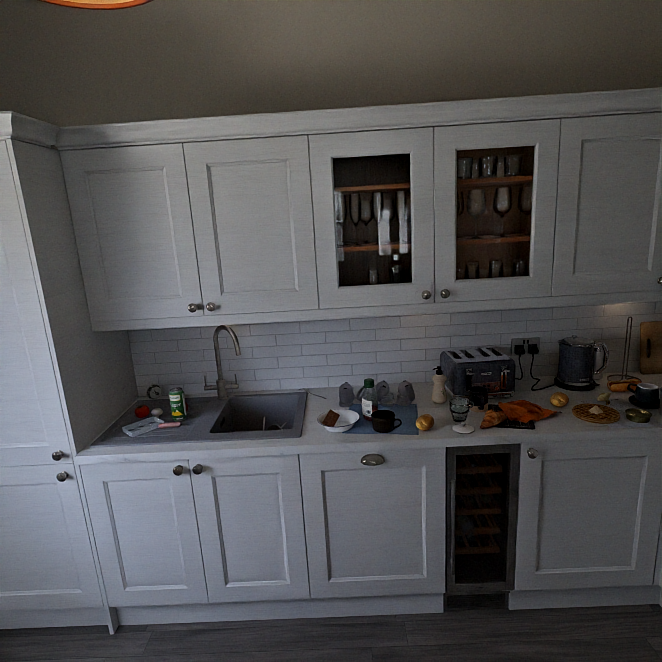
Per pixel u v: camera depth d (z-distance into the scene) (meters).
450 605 2.168
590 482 1.947
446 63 2.136
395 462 1.924
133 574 2.080
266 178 1.944
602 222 1.974
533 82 2.151
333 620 2.156
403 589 2.075
